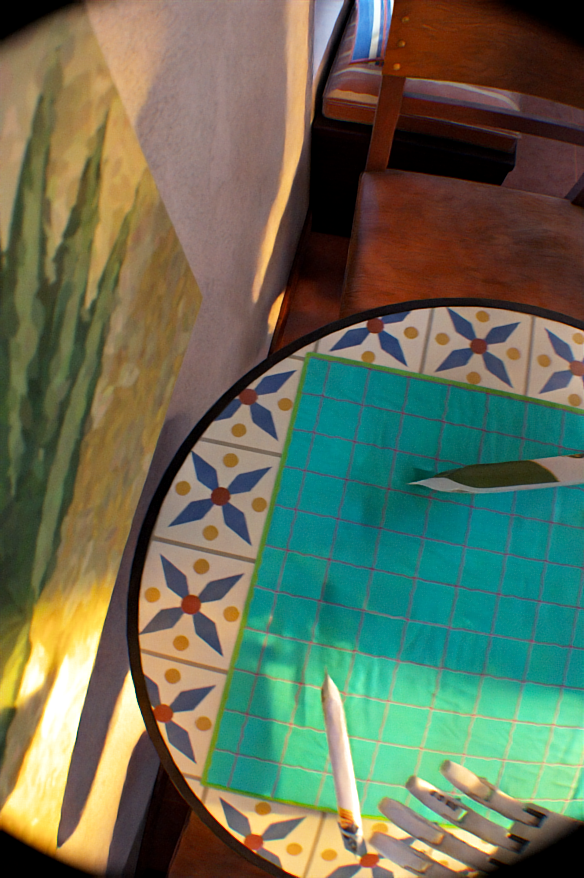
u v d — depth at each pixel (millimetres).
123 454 316
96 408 262
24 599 225
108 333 255
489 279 764
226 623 385
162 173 340
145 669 377
